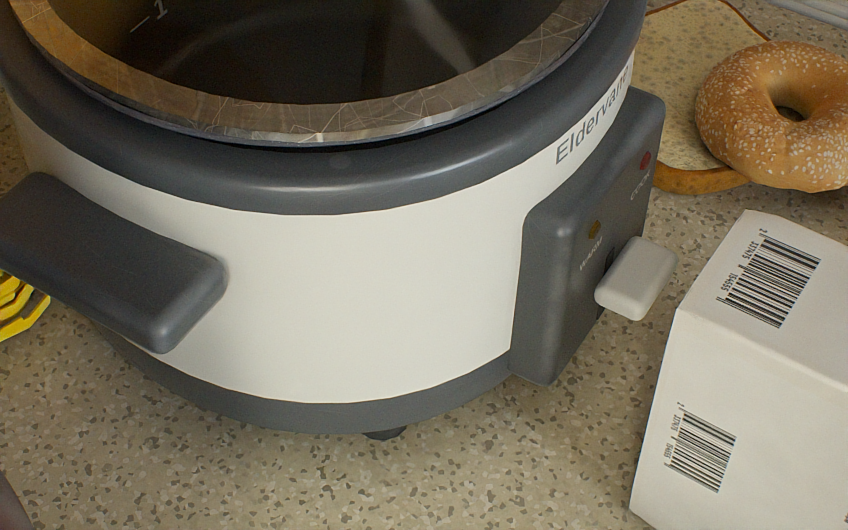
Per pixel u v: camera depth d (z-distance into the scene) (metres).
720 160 0.578
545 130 0.394
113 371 0.514
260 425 0.479
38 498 0.475
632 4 0.429
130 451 0.489
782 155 0.551
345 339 0.427
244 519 0.470
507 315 0.454
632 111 0.451
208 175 0.376
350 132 0.372
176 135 0.385
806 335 0.374
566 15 0.406
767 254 0.395
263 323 0.423
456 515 0.472
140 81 0.383
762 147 0.554
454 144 0.384
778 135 0.553
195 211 0.390
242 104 0.376
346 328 0.423
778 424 0.387
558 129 0.399
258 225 0.388
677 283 0.546
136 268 0.396
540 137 0.394
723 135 0.563
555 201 0.421
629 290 0.459
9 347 0.521
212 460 0.486
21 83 0.402
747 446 0.403
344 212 0.380
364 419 0.466
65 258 0.398
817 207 0.577
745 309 0.380
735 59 0.587
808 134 0.552
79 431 0.495
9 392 0.506
